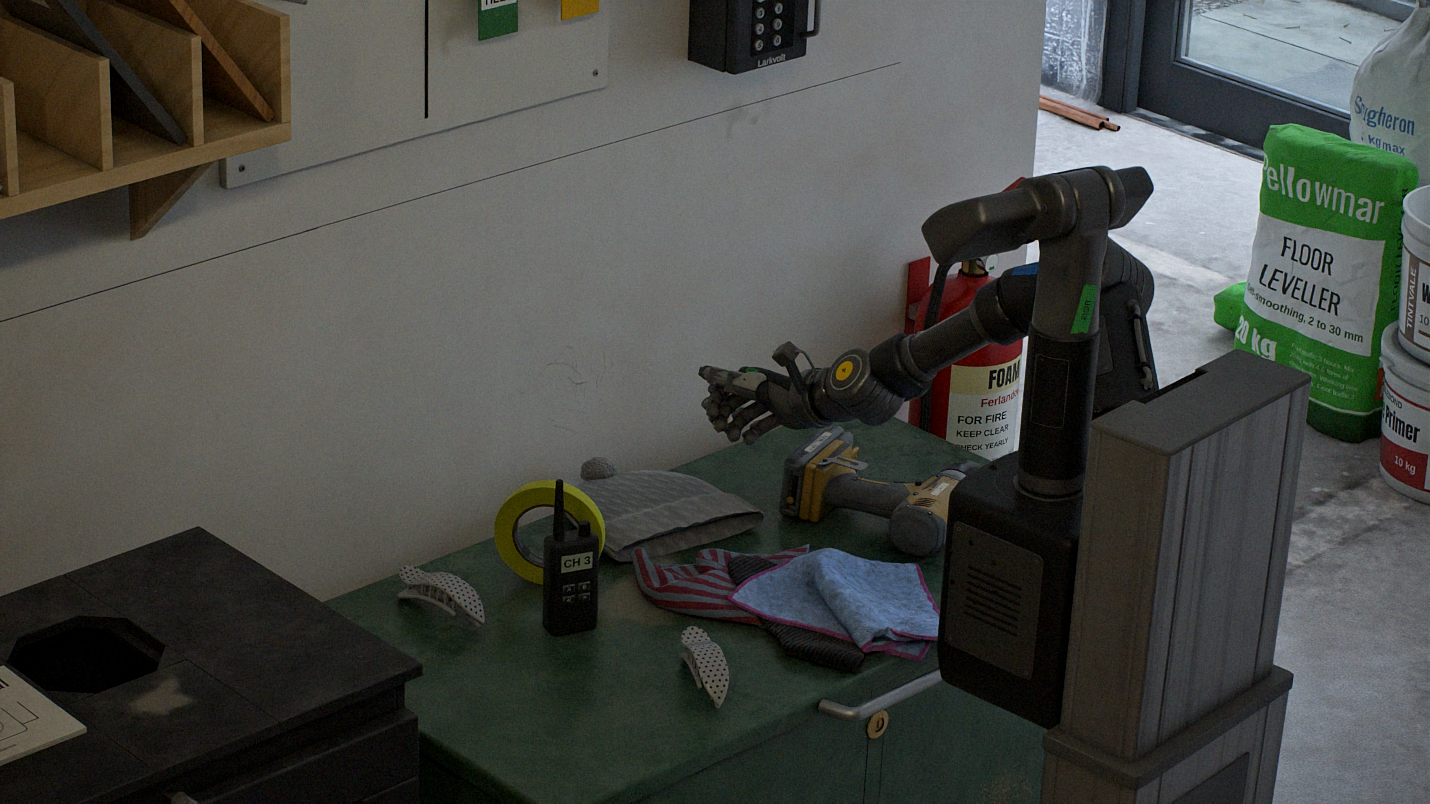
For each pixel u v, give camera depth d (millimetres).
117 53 2763
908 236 3984
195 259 3159
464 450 3539
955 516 2740
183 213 3127
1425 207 4988
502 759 3057
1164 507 2526
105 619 2933
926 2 3849
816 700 3196
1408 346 4936
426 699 3161
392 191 3322
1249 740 2762
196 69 2823
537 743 3088
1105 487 2560
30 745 2695
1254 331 5308
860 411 3195
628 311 3655
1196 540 2587
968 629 2769
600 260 3591
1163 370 5458
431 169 3352
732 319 3793
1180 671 2643
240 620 2936
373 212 3313
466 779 3062
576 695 3180
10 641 2879
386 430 3439
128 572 3016
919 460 3727
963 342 3124
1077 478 2731
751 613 3333
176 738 2730
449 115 3324
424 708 3144
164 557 3049
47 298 3039
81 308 3075
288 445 3341
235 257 3197
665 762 3063
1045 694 2729
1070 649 2642
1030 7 4003
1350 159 5058
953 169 4003
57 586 2983
